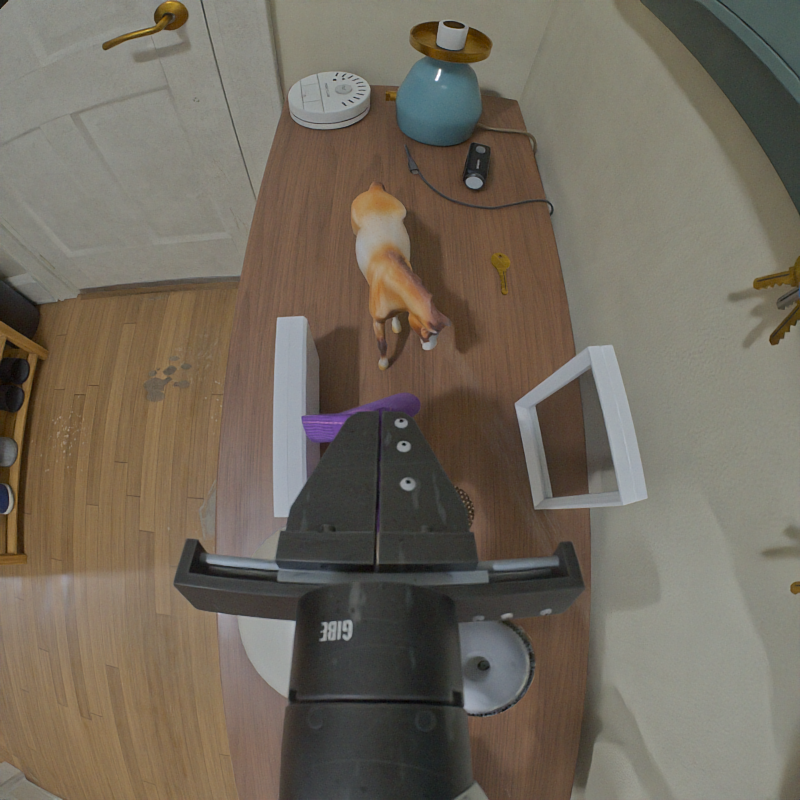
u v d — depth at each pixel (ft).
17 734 2.519
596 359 0.921
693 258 0.938
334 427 0.702
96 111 1.846
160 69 1.676
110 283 4.041
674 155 0.930
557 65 1.553
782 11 0.228
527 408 1.422
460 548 0.450
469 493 1.364
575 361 1.001
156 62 1.614
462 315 1.525
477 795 0.257
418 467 0.570
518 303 1.561
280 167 1.650
